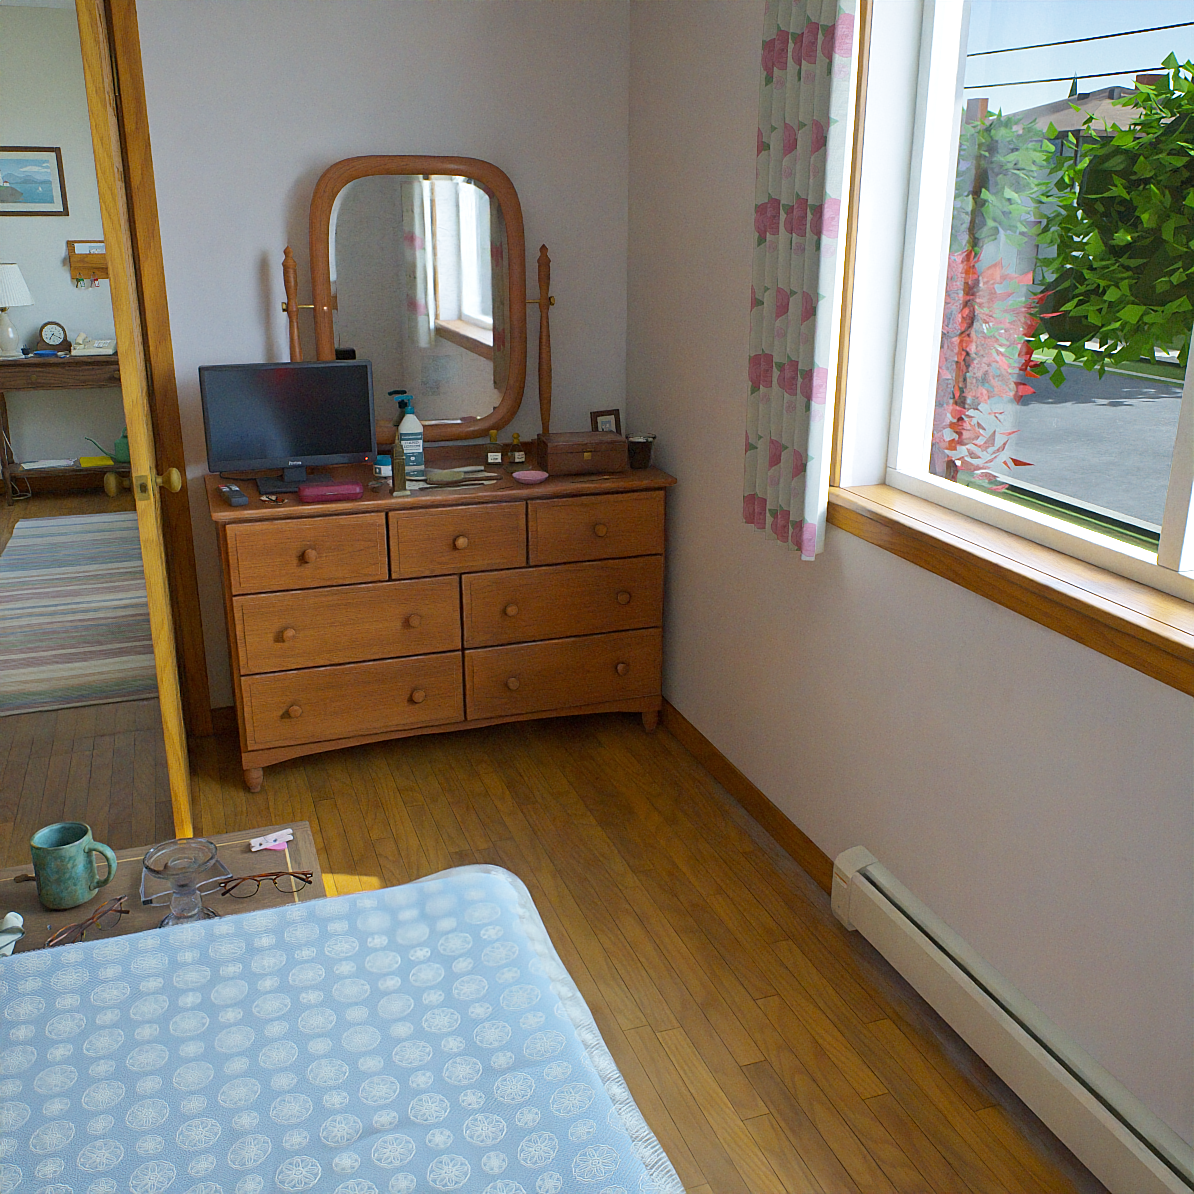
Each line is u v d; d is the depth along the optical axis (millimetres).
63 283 6309
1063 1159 2010
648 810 3157
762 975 2485
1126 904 1872
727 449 3069
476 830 3053
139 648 4266
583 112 3420
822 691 2725
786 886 2809
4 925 1780
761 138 2503
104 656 4189
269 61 3111
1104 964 1933
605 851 2957
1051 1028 2054
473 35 3260
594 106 3426
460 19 3236
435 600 3210
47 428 6491
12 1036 1327
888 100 2334
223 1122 1208
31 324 6315
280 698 3145
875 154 2359
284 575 3052
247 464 3130
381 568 3136
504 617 3293
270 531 3006
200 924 1530
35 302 6291
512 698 3376
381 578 3144
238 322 3275
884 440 2563
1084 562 2030
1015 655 2066
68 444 6551
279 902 1879
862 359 2486
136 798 3208
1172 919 1784
